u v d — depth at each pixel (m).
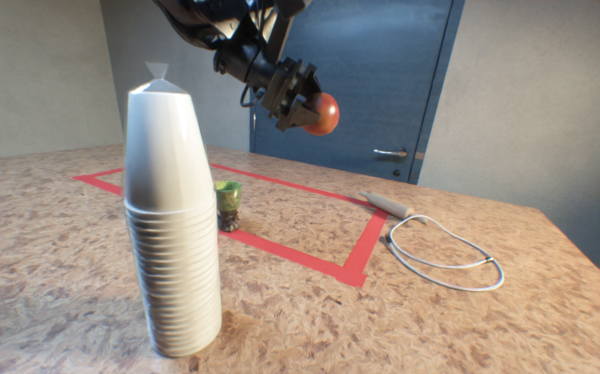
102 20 1.892
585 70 0.865
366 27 1.126
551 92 0.918
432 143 1.140
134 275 0.434
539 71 0.917
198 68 1.619
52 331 0.328
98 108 1.997
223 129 1.672
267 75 0.369
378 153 1.208
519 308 0.426
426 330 0.371
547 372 0.324
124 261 0.466
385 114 1.195
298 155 1.473
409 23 1.051
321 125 0.400
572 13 0.841
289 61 0.390
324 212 0.726
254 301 0.399
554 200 1.003
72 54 1.785
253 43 0.372
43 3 1.605
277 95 0.370
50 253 0.472
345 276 0.470
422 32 1.040
